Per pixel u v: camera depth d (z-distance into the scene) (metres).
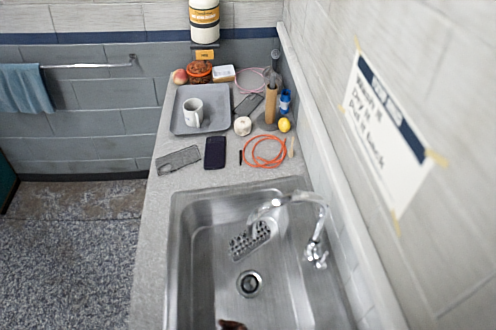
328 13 0.842
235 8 1.402
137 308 0.560
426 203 0.409
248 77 1.493
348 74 0.704
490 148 0.306
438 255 0.370
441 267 0.360
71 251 1.222
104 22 1.251
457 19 0.365
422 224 0.413
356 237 0.570
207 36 1.262
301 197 0.599
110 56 1.327
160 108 1.533
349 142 0.698
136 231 1.417
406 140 0.467
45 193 1.471
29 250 1.149
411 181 0.447
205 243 0.879
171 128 1.105
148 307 0.569
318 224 0.682
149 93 1.474
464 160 0.344
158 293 0.606
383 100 0.542
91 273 1.154
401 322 0.414
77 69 1.306
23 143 1.388
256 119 1.235
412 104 0.457
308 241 0.734
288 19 1.362
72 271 1.133
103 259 1.235
